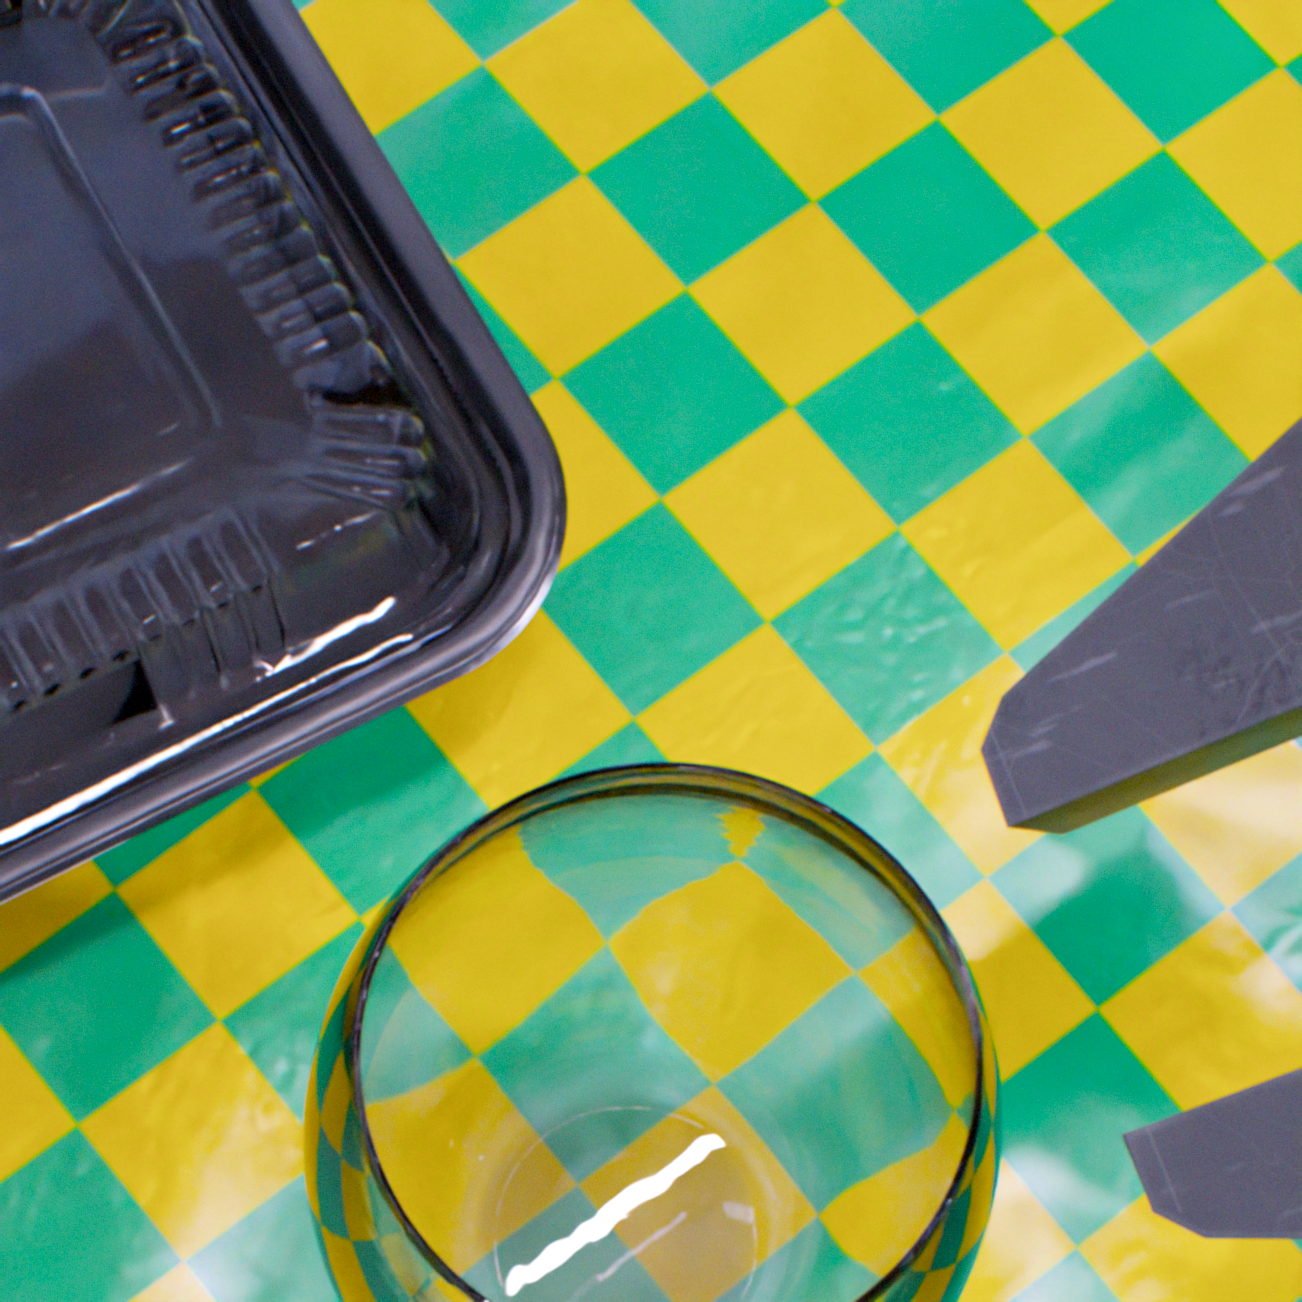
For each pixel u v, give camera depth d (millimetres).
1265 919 494
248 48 494
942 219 518
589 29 524
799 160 520
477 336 479
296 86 488
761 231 517
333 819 496
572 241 516
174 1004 490
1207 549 386
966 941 493
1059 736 395
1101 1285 483
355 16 524
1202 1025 491
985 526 507
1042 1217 485
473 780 497
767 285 515
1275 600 383
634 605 504
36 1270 482
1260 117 522
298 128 491
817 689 501
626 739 499
